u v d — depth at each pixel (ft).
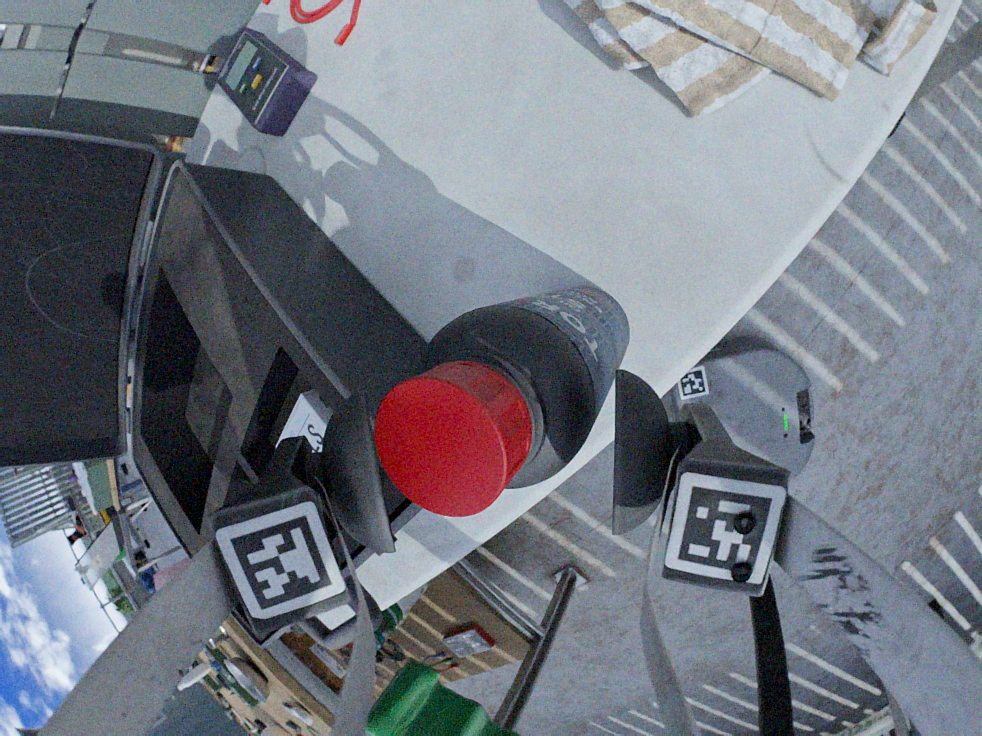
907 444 2.208
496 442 0.261
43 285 0.731
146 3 0.651
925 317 1.991
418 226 0.911
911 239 1.937
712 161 0.638
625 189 0.719
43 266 0.698
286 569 0.185
